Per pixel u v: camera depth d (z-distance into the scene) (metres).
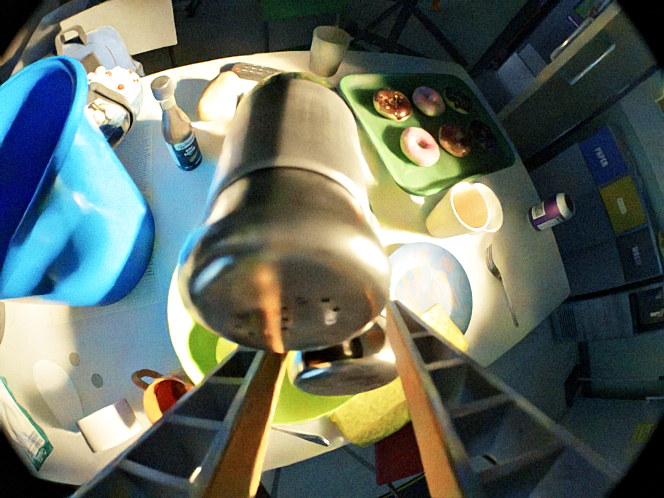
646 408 0.625
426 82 0.605
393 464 0.593
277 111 0.075
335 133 0.076
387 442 0.611
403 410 0.373
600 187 0.941
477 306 0.459
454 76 0.626
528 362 1.301
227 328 0.058
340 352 0.089
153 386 0.238
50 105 0.176
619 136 0.812
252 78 0.475
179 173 0.400
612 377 1.100
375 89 0.548
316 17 1.726
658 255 0.638
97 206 0.194
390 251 0.447
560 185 1.187
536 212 0.527
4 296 0.092
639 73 0.567
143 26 0.525
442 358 0.066
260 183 0.052
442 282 0.449
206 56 1.374
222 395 0.059
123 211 0.252
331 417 0.348
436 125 0.560
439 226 0.432
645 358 0.833
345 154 0.072
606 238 0.951
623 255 0.854
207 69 0.471
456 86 0.639
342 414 0.345
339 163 0.066
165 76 0.239
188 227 0.382
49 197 0.124
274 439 0.325
